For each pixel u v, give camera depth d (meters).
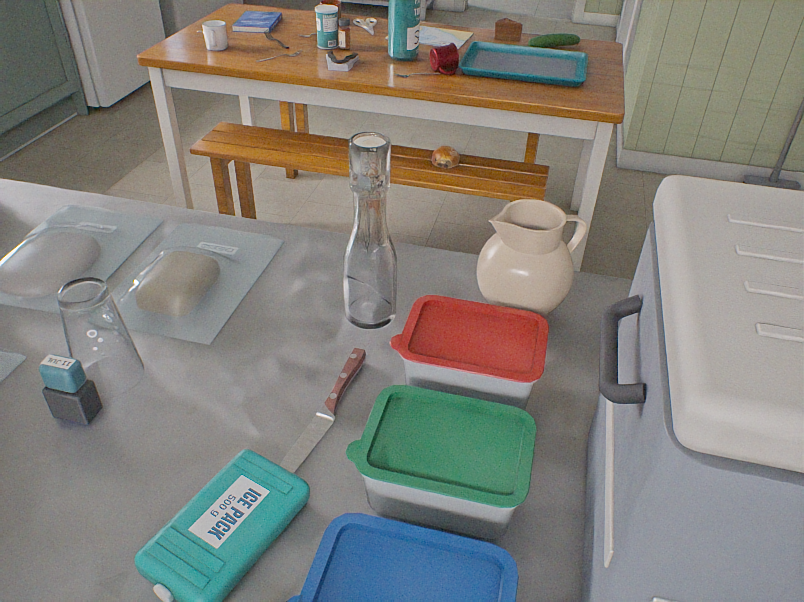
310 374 0.914
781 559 0.456
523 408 0.876
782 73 3.003
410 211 3.028
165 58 2.367
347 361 0.909
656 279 0.580
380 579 0.604
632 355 0.617
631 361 0.616
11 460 0.787
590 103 2.148
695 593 0.501
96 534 0.714
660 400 0.472
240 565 0.661
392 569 0.612
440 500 0.760
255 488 0.723
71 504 0.742
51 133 3.561
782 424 0.392
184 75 2.420
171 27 4.482
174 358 0.931
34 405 0.855
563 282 0.949
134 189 3.113
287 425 0.841
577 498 0.768
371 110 2.324
